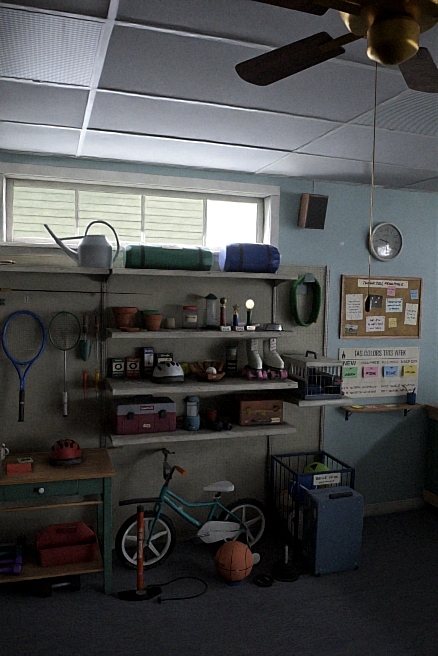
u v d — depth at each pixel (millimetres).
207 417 3610
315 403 3529
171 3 1513
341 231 4029
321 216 3788
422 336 4339
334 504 3336
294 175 3778
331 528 3343
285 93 2205
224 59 1889
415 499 4433
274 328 3533
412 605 3045
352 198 4037
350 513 3379
